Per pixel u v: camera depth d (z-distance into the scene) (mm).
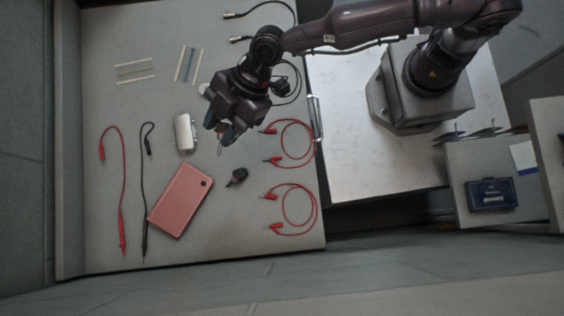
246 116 599
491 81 1112
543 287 322
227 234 914
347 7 514
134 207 931
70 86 931
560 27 1940
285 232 912
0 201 697
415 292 356
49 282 809
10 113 748
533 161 907
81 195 926
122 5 1025
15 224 728
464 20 497
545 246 571
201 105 972
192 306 408
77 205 903
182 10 1019
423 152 1081
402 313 289
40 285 779
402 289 376
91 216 929
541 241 637
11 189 728
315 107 1111
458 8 481
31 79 824
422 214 1794
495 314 261
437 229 1262
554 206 567
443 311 282
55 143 870
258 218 919
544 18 1950
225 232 915
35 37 855
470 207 879
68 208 865
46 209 825
